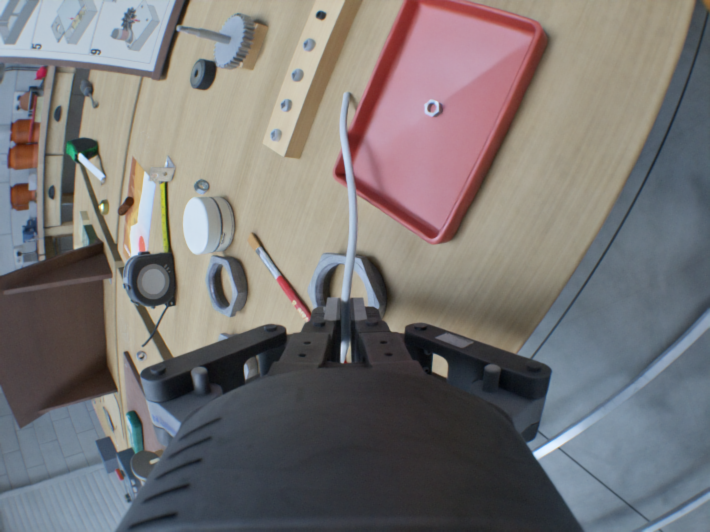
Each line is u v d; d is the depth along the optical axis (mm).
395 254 208
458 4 146
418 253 198
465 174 171
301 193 250
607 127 127
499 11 133
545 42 132
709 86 505
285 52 245
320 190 239
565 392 856
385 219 209
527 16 138
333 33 200
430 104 174
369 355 102
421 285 200
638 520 690
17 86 1535
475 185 163
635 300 720
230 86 295
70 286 620
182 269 392
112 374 816
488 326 177
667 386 667
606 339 776
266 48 258
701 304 603
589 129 132
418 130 183
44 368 615
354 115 194
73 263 600
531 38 136
